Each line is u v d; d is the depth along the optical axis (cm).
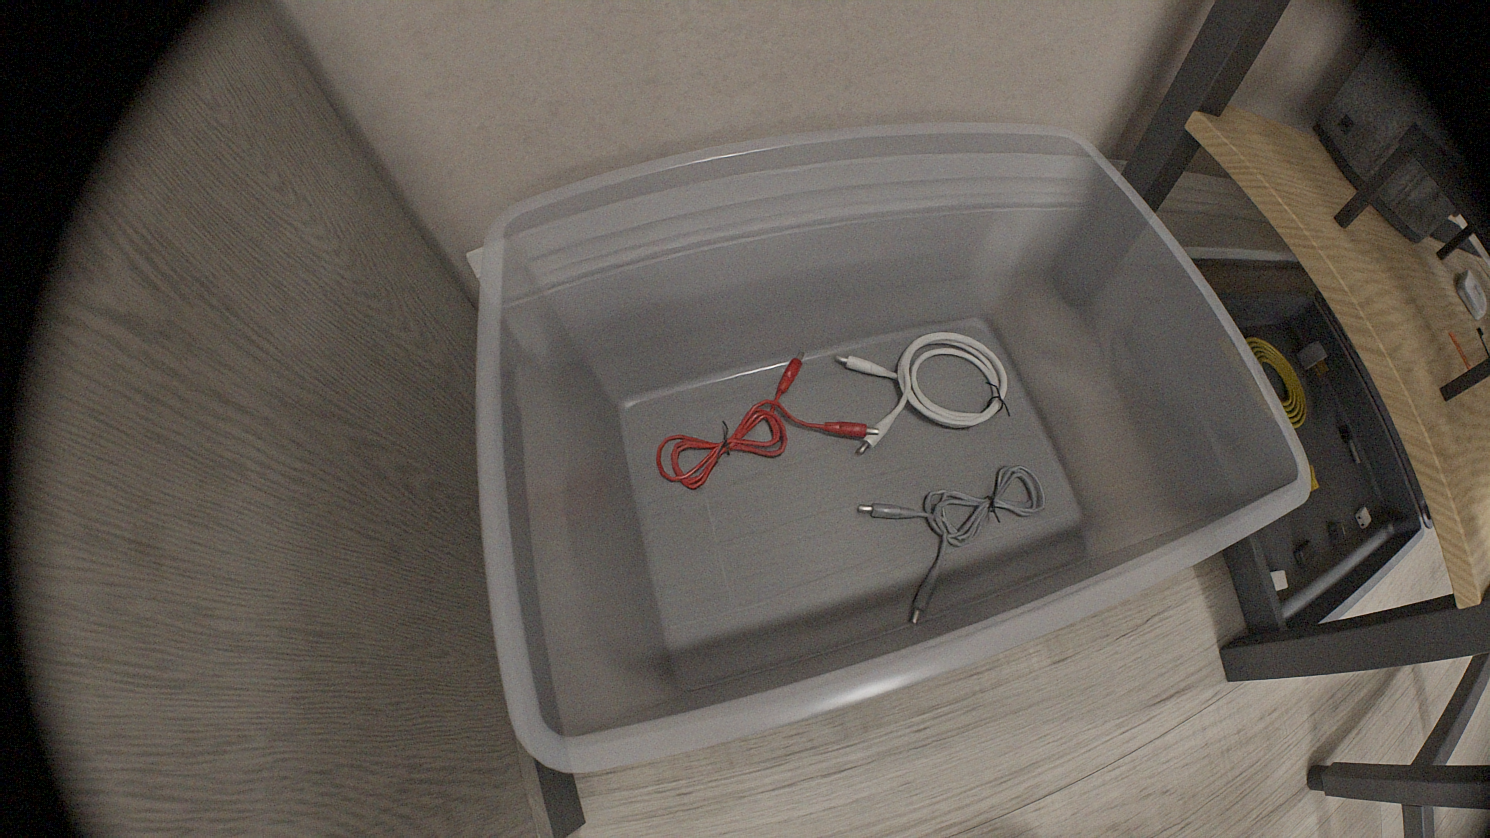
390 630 17.1
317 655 12.7
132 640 5.8
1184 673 33.2
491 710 23.1
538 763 27.6
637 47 19.7
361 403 17.8
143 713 5.6
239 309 10.6
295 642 11.8
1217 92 19.2
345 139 15.7
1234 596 35.0
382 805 13.2
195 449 8.8
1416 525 32.2
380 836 12.4
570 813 29.1
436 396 24.8
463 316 29.5
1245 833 28.4
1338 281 16.7
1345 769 25.3
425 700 18.0
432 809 15.8
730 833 30.7
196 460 8.8
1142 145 27.0
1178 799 30.0
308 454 14.1
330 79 13.8
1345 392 39.9
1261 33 13.9
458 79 17.6
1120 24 20.0
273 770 9.2
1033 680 33.6
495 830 19.4
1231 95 19.2
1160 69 23.2
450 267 29.2
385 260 20.2
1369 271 17.3
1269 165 19.7
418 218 24.5
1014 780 31.4
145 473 6.9
